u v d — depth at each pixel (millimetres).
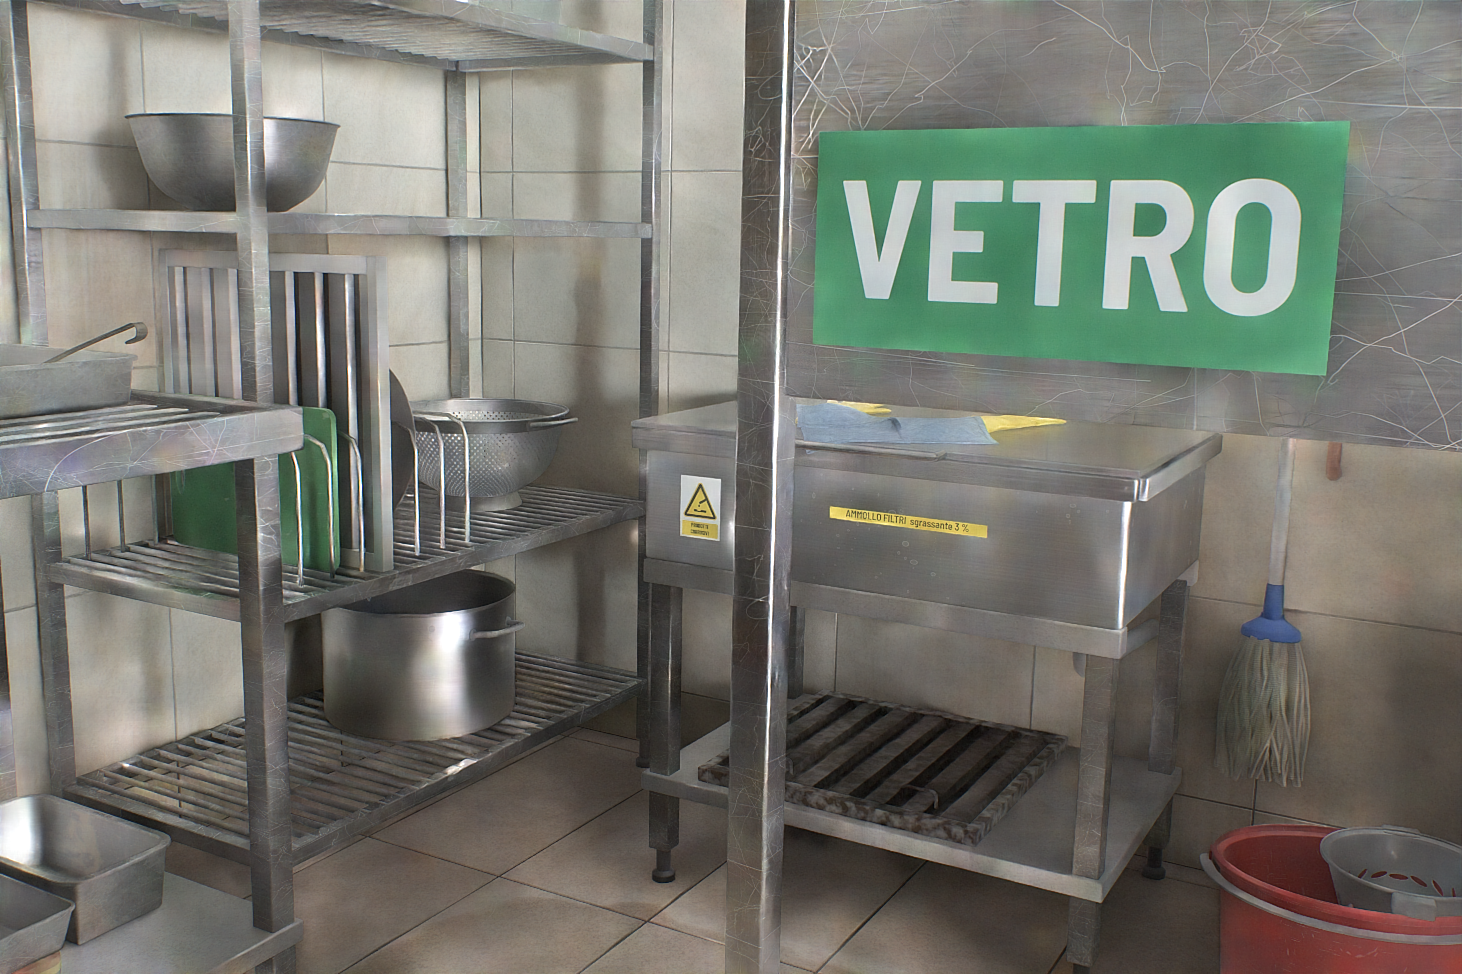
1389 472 2297
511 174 3091
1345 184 721
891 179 842
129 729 2471
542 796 2822
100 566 2252
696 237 2881
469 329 3156
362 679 2544
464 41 2642
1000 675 2686
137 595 2151
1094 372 798
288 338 2271
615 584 3109
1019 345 818
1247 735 2354
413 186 2952
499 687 2644
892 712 2693
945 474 2049
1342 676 2378
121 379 1828
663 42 2855
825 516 2181
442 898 2385
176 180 2104
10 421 1692
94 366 1788
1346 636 2366
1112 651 1985
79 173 2275
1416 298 712
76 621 2356
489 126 3102
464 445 2440
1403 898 1824
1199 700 2504
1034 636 2039
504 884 2440
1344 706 2383
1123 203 777
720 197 2840
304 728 2624
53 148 2231
